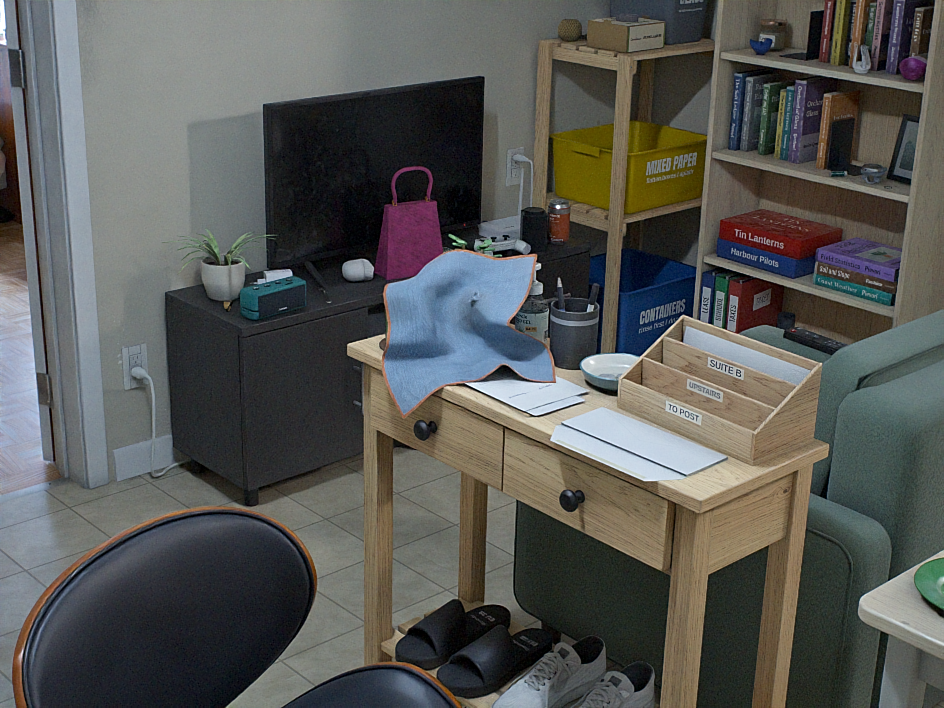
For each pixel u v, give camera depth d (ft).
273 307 11.535
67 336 11.897
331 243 12.585
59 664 5.510
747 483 6.629
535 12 14.291
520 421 7.206
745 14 13.800
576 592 9.145
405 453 13.130
